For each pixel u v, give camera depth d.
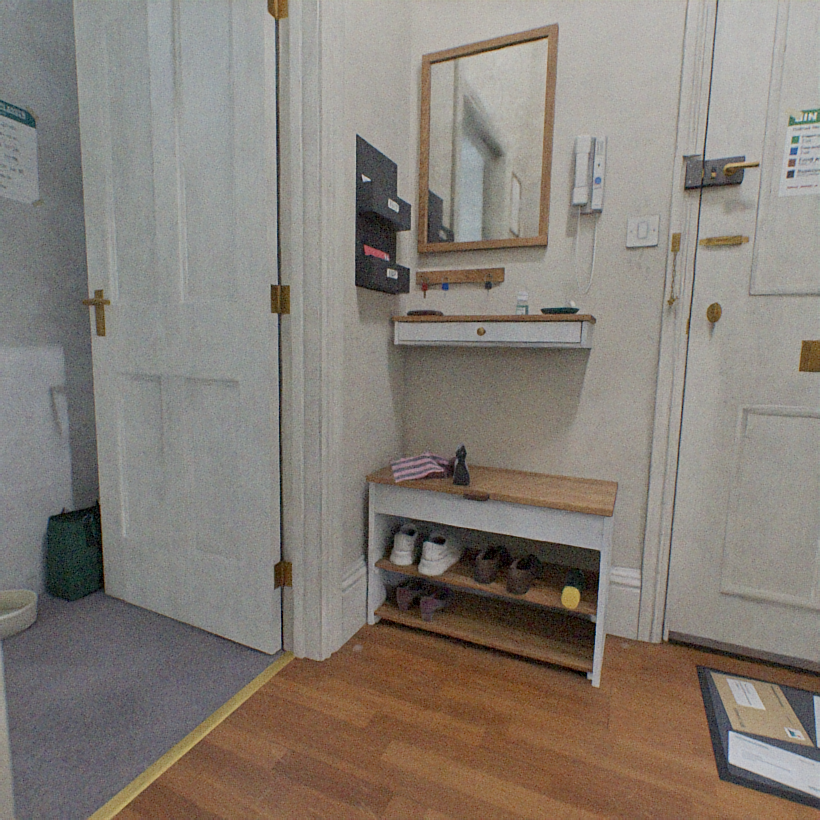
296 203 1.323
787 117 1.333
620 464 1.591
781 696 1.340
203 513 1.562
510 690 1.354
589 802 1.022
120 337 1.634
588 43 1.509
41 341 1.768
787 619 1.447
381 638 1.584
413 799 1.021
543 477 1.609
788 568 1.434
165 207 1.486
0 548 1.697
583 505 1.327
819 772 1.098
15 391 1.705
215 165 1.402
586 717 1.260
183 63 1.418
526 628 1.575
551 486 1.504
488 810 1.000
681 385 1.498
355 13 1.409
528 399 1.689
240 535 1.494
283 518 1.471
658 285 1.497
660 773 1.096
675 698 1.336
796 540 1.419
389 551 1.739
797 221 1.347
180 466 1.568
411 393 1.864
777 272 1.376
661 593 1.569
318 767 1.094
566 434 1.650
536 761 1.122
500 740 1.180
